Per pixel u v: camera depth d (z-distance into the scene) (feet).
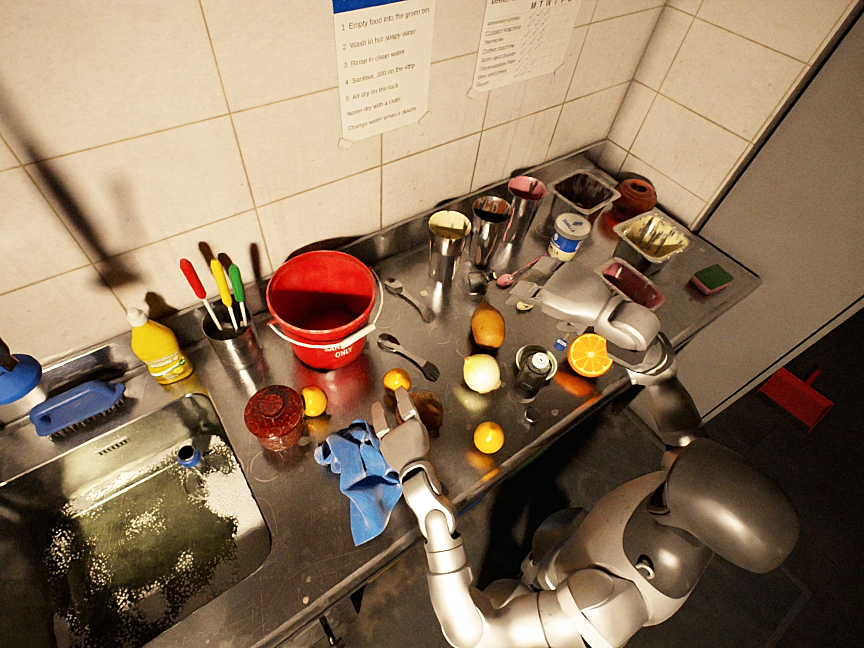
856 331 7.858
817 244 3.894
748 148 3.967
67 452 2.900
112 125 2.199
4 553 2.670
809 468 6.259
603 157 5.207
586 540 2.254
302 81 2.594
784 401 6.879
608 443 6.288
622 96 4.642
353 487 2.810
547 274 2.247
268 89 2.514
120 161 2.330
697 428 2.320
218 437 3.502
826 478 6.186
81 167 2.246
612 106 4.663
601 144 4.962
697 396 5.580
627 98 4.683
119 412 3.078
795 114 3.652
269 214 3.100
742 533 1.570
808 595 5.288
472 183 4.186
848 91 3.340
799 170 3.783
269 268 3.445
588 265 4.245
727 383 5.164
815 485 6.116
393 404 3.245
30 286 2.501
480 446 2.936
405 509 2.814
